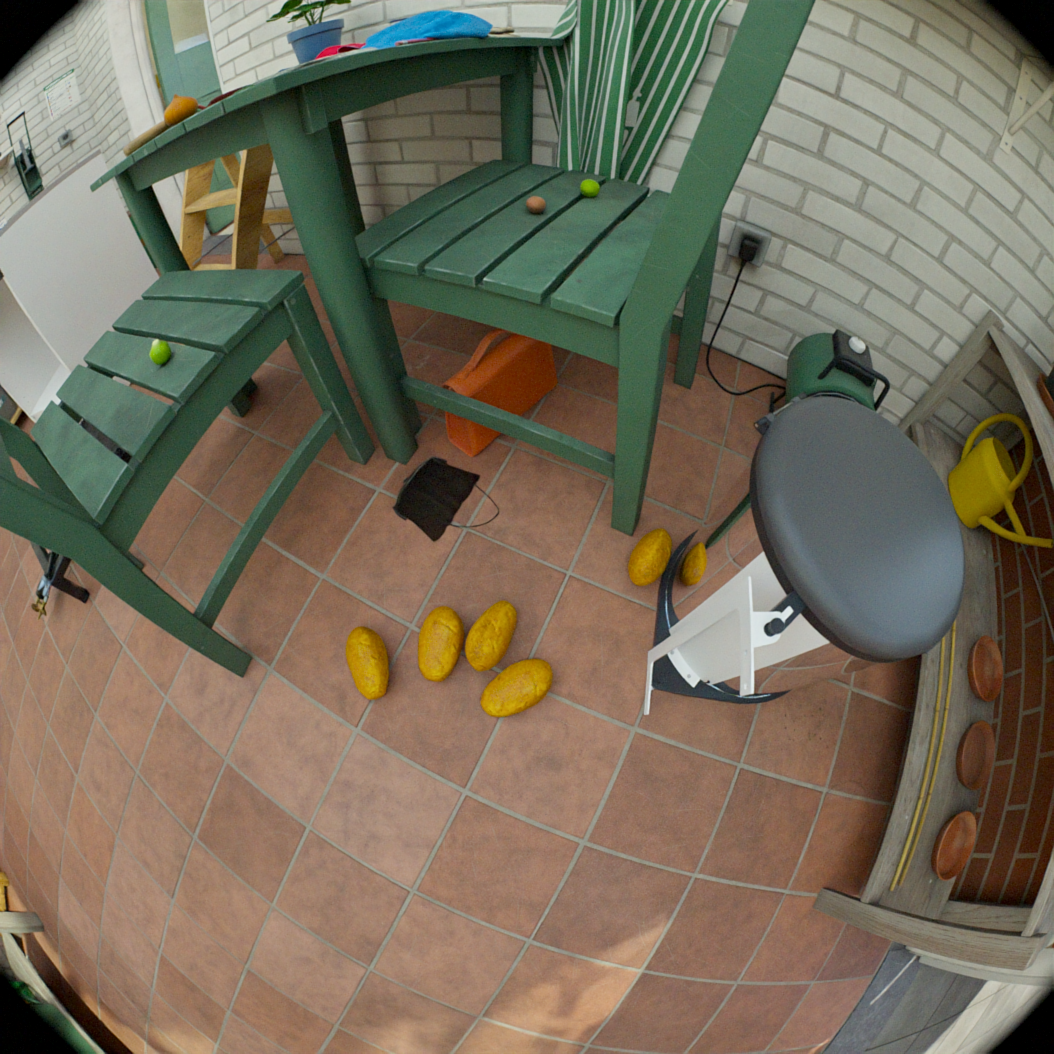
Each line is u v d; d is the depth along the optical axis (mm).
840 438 412
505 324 515
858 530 359
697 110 539
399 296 546
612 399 947
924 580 334
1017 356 434
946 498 384
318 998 374
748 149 213
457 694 666
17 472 887
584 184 558
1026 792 294
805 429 415
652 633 715
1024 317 421
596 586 753
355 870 520
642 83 526
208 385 430
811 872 500
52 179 584
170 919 389
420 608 731
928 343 670
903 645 310
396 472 854
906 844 388
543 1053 347
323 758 606
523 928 488
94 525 318
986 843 324
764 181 610
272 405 945
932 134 291
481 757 623
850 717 631
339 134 741
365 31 495
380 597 736
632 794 595
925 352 694
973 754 437
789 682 496
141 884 411
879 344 763
